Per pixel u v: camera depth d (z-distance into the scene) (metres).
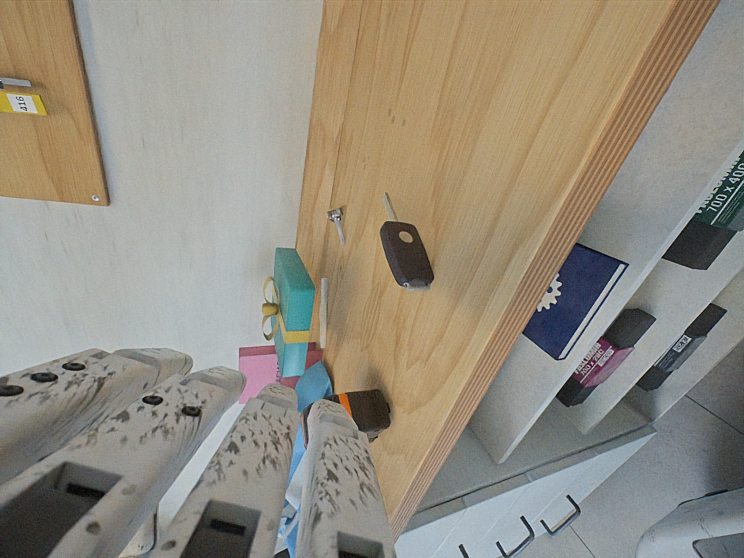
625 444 0.667
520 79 0.186
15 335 0.483
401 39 0.315
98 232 0.449
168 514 0.876
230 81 0.412
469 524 0.531
